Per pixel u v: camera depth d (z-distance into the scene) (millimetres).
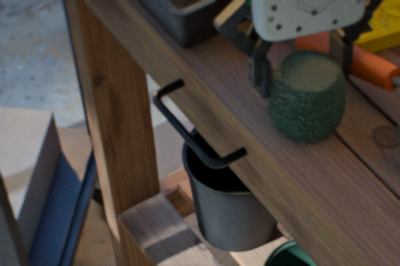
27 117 1722
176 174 1726
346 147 943
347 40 921
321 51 977
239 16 864
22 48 2284
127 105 1483
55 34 2312
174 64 1093
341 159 933
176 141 2113
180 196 1726
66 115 2159
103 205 2003
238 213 1506
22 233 1624
